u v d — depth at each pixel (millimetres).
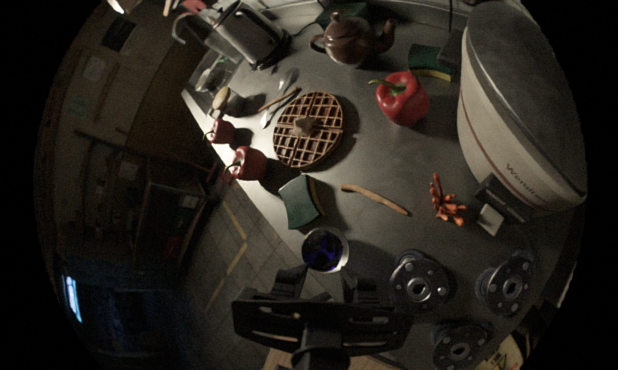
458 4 192
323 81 423
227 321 1614
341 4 375
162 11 964
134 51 1025
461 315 190
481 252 200
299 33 526
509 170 116
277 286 164
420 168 277
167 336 2521
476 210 217
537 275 127
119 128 1308
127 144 1452
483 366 401
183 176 2135
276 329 133
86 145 1066
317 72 440
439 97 275
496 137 113
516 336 407
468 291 196
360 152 339
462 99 165
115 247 1598
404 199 282
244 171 400
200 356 1810
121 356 1437
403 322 125
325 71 427
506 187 137
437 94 277
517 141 89
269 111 503
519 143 88
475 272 198
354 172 337
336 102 375
